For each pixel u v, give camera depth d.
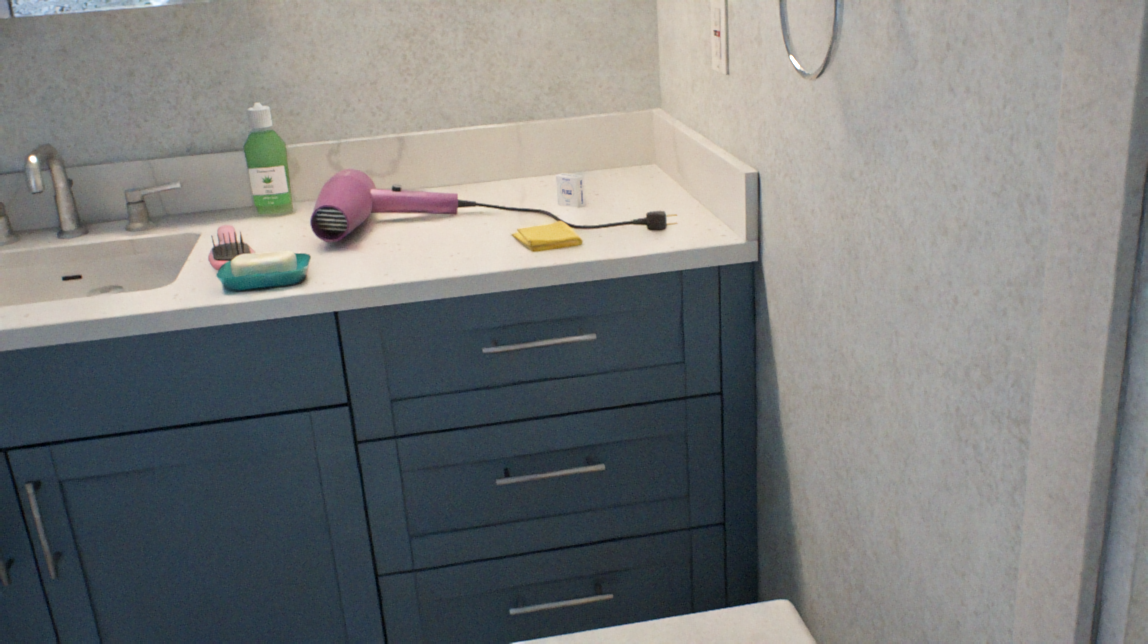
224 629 1.636
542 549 1.676
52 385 1.462
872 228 1.164
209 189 1.918
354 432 1.581
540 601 1.714
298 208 1.905
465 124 1.978
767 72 1.429
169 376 1.485
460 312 1.525
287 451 1.557
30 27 1.803
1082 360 0.792
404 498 1.614
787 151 1.392
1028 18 0.834
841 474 1.343
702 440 1.659
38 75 1.830
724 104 1.634
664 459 1.666
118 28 1.826
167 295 1.491
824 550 1.438
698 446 1.662
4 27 1.796
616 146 2.016
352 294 1.470
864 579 1.310
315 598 1.645
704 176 1.710
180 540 1.575
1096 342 0.773
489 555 1.664
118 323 1.430
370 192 1.743
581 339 1.530
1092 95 0.743
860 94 1.152
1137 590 0.796
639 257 1.522
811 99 1.290
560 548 1.686
